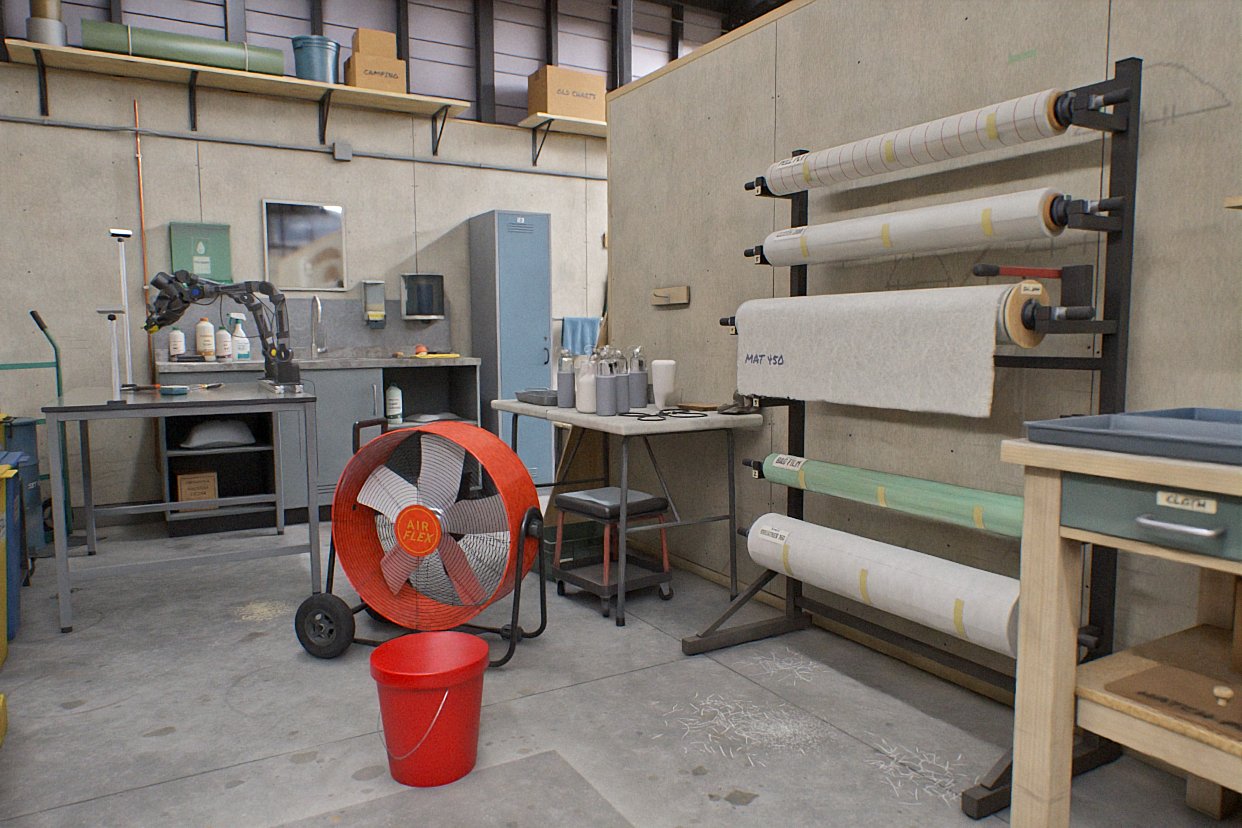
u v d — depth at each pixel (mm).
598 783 1973
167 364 4252
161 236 4677
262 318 3947
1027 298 1857
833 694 2452
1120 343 1935
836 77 2806
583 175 5911
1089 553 2141
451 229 5495
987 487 2388
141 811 1867
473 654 2009
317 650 2734
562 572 3304
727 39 3290
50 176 4404
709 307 3484
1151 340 1984
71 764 2073
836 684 2522
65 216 4450
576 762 2070
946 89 2437
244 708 2380
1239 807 1860
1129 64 1878
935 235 2134
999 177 2305
